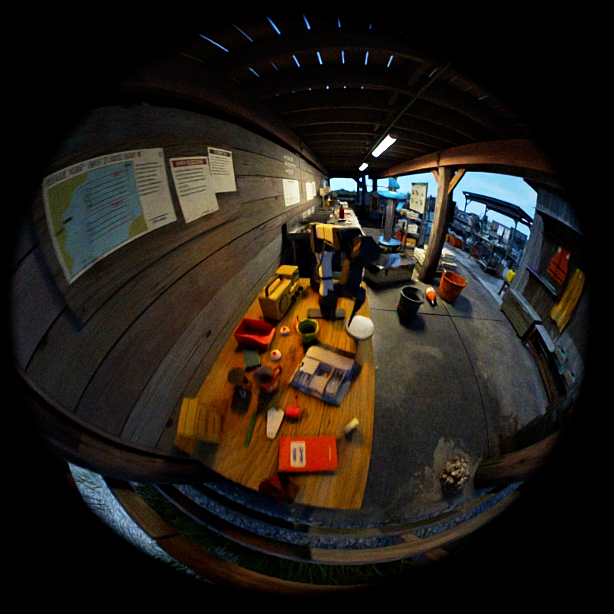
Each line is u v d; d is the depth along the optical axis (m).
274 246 1.350
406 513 0.303
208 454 0.357
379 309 1.932
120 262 0.264
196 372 0.611
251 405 0.520
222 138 0.480
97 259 0.189
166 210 0.376
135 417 0.277
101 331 0.222
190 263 0.554
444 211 1.475
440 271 2.343
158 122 0.162
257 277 1.129
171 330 0.489
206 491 0.464
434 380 1.101
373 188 5.875
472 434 0.569
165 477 0.271
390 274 2.162
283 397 0.542
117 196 0.188
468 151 0.517
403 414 0.957
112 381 0.233
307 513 0.473
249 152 0.722
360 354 0.653
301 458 0.357
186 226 0.483
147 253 0.351
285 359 0.673
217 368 0.650
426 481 0.461
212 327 0.723
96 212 0.145
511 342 1.009
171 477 0.301
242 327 0.780
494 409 0.603
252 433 0.436
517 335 1.014
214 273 0.706
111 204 0.181
